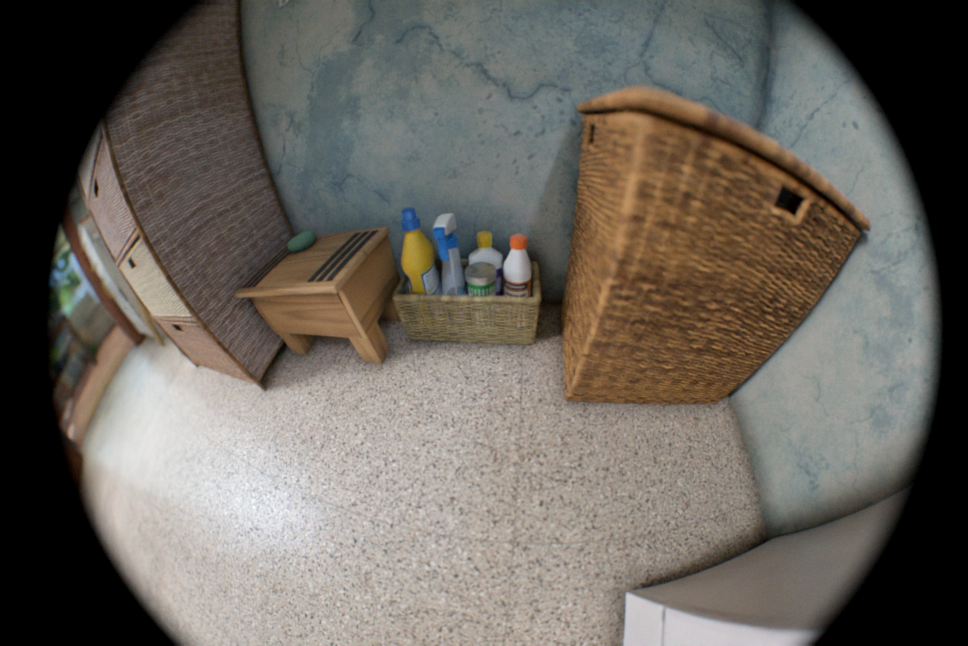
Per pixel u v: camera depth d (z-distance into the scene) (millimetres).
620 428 403
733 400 397
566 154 385
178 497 216
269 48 170
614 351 325
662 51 198
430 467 370
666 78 235
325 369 509
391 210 494
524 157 399
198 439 337
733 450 331
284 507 289
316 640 133
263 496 293
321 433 401
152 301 256
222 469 306
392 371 506
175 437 318
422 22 208
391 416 434
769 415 287
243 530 234
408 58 260
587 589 225
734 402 393
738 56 138
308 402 447
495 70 281
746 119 228
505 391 470
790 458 211
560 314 612
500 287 549
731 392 407
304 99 287
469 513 319
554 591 229
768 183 121
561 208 467
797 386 231
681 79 226
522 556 271
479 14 200
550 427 415
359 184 446
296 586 195
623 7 153
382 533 289
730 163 126
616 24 183
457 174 433
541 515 313
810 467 162
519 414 436
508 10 193
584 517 305
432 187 454
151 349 560
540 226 502
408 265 449
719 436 358
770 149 93
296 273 374
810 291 176
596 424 413
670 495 305
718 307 240
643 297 251
